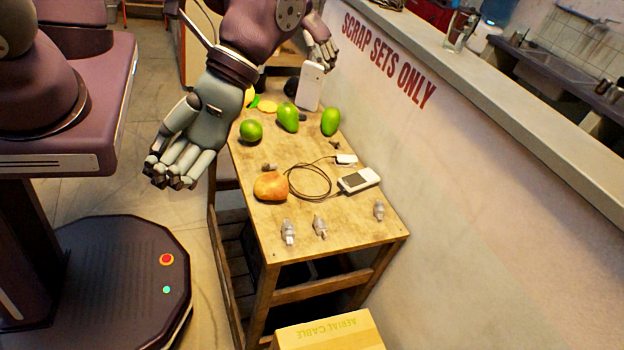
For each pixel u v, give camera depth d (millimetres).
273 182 799
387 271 972
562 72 2423
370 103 975
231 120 413
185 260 1210
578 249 503
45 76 440
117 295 1058
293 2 376
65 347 916
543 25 2619
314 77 1108
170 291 1111
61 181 1634
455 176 716
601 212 454
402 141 864
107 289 1063
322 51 958
